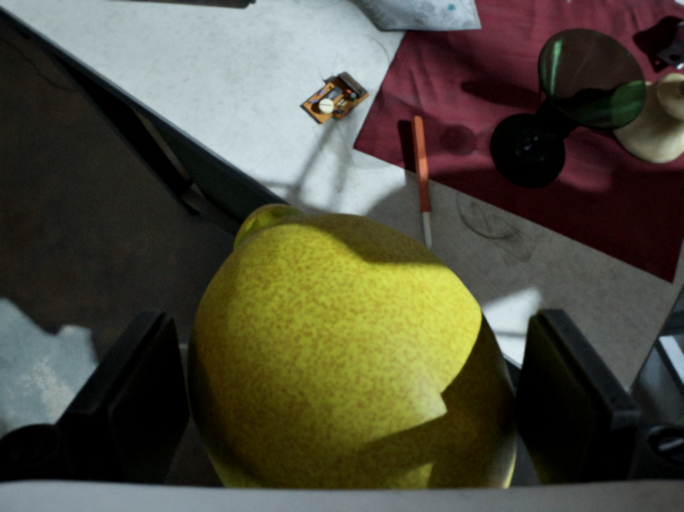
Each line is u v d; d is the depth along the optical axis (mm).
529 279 426
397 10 470
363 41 467
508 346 415
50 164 1327
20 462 74
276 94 454
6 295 1253
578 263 430
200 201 1149
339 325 101
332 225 120
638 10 484
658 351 1156
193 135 445
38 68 1385
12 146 1335
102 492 50
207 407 110
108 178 1322
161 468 106
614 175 446
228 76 457
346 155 444
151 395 102
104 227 1295
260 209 134
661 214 440
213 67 458
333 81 454
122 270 1274
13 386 1208
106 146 1340
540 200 439
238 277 113
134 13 469
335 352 99
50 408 1201
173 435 114
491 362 114
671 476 69
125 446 88
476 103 456
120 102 769
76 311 1251
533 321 113
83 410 81
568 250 432
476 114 454
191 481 1178
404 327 103
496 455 108
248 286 110
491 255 429
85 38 463
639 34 478
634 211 440
